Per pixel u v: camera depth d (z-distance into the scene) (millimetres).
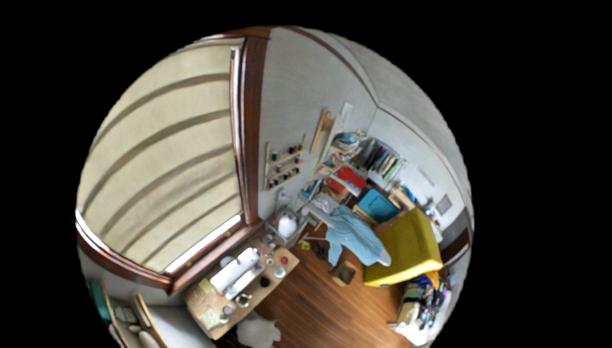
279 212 1519
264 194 988
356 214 2436
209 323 743
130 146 176
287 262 1102
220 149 473
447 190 1138
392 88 465
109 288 213
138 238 371
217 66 176
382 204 1583
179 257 668
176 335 598
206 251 923
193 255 827
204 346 769
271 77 321
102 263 172
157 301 668
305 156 1055
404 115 1223
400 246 1218
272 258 1139
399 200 2689
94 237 134
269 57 218
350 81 573
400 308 1244
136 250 381
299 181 1345
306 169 1268
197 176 476
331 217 1286
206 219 689
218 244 976
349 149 1171
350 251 2075
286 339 1253
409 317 858
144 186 303
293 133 718
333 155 1229
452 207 1084
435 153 1068
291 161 946
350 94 749
